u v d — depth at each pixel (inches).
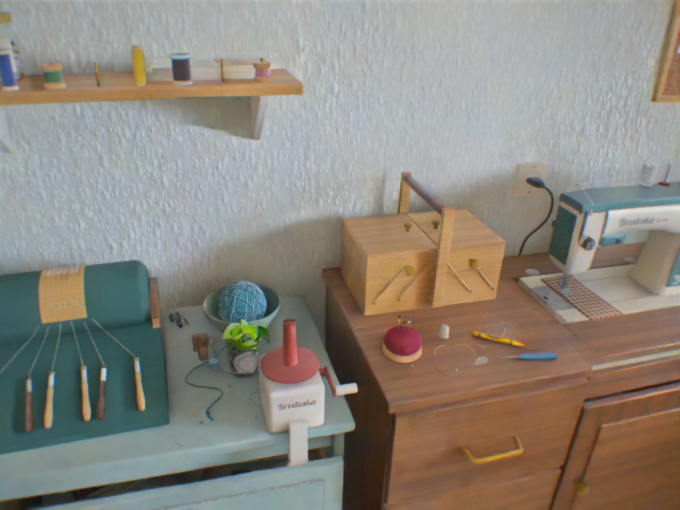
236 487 34.32
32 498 39.14
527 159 48.55
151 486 40.61
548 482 40.18
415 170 46.15
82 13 34.69
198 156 40.89
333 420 34.13
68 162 38.62
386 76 41.85
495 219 50.60
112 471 33.03
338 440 35.75
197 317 44.03
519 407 35.28
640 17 45.09
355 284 42.11
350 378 42.44
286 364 32.90
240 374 37.31
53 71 30.38
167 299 45.58
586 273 49.20
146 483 40.84
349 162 44.28
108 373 34.39
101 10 34.90
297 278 47.93
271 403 31.66
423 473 35.77
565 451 38.93
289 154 42.67
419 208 47.94
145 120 38.74
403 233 41.76
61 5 34.17
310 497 36.35
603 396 55.03
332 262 48.12
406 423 33.15
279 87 33.62
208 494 33.98
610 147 50.33
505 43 43.10
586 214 40.20
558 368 35.53
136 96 31.70
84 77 34.57
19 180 38.27
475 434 35.34
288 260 46.89
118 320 36.25
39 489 32.23
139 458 30.97
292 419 32.59
